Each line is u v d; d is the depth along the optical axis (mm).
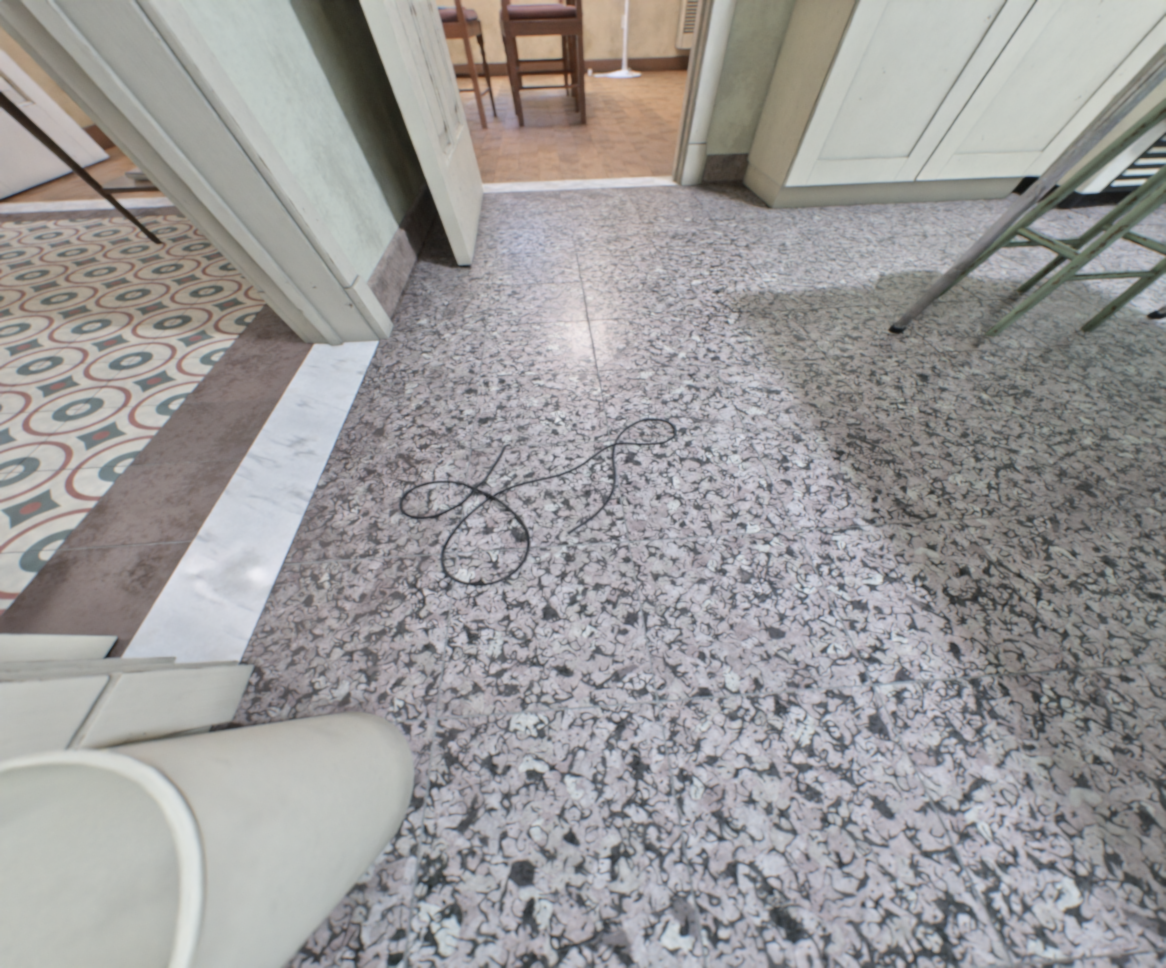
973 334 822
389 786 323
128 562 521
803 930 307
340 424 683
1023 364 755
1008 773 365
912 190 1288
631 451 630
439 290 989
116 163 1852
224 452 645
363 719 375
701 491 577
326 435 666
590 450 633
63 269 1110
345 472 613
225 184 555
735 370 759
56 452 652
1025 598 469
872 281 977
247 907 179
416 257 1090
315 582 498
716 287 973
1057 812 348
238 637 456
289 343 848
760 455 620
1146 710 395
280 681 426
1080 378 725
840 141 1117
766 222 1237
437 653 442
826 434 646
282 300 737
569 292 970
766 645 440
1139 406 675
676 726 393
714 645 441
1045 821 344
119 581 504
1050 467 594
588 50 3483
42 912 236
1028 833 339
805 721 394
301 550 527
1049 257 1044
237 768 220
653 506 562
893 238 1141
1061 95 1052
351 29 878
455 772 373
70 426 692
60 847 247
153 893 282
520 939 306
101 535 548
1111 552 504
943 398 697
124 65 441
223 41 513
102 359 823
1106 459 602
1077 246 810
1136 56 983
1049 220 1205
